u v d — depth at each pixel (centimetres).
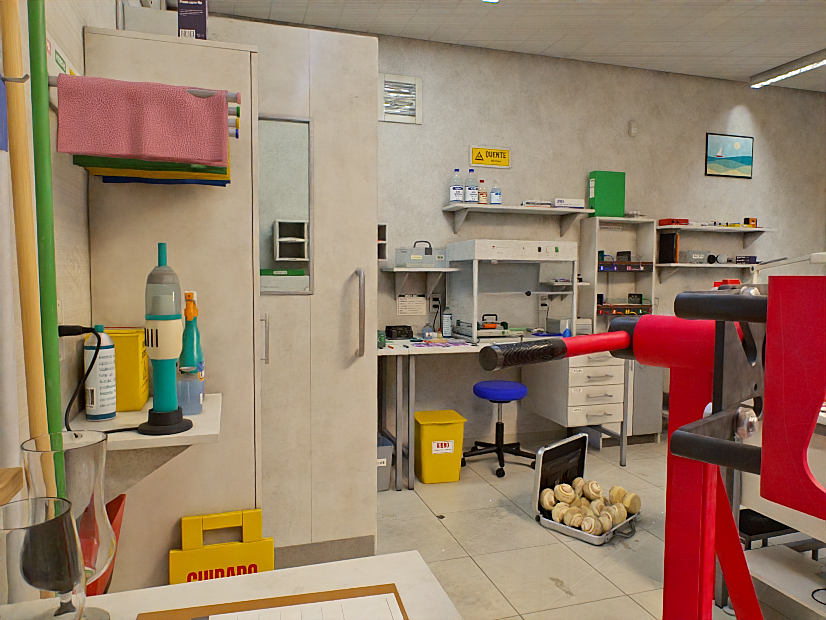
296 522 212.7
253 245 153.3
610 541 265.6
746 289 79.3
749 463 63.5
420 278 391.3
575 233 424.6
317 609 60.6
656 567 242.2
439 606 62.0
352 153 211.0
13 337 73.4
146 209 145.0
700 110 451.0
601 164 427.7
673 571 96.2
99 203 141.9
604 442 410.2
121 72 141.6
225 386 153.1
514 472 357.9
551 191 416.7
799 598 182.6
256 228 153.2
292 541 212.7
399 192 383.5
